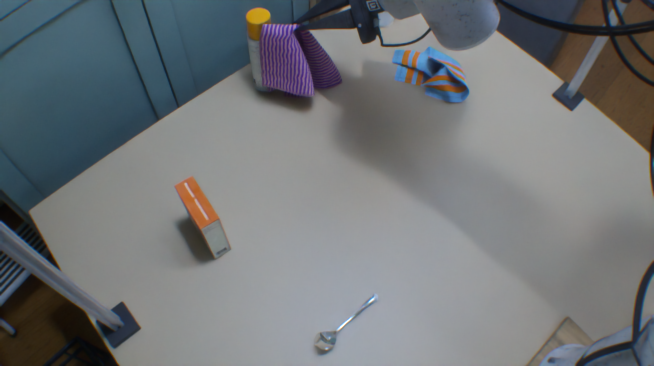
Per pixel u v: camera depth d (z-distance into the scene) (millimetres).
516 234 898
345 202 930
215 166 968
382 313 825
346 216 916
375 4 782
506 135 1011
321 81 1037
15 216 1715
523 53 1135
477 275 858
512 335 802
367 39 820
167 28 1050
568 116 1041
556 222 910
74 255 870
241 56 1321
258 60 979
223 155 981
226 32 1213
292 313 824
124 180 951
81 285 841
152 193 937
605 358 568
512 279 853
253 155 981
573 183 954
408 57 1090
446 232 900
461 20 626
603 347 591
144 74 1091
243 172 961
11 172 964
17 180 991
